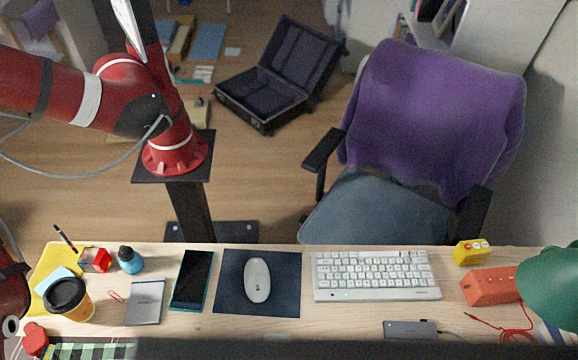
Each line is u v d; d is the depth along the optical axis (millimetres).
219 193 2012
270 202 1973
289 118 2385
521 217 1291
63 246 934
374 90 1230
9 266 617
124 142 2280
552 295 541
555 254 558
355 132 1363
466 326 808
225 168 2136
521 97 1043
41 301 839
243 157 2196
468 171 1198
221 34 3156
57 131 2348
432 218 1348
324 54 2450
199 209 1333
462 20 1131
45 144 2267
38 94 621
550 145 1155
